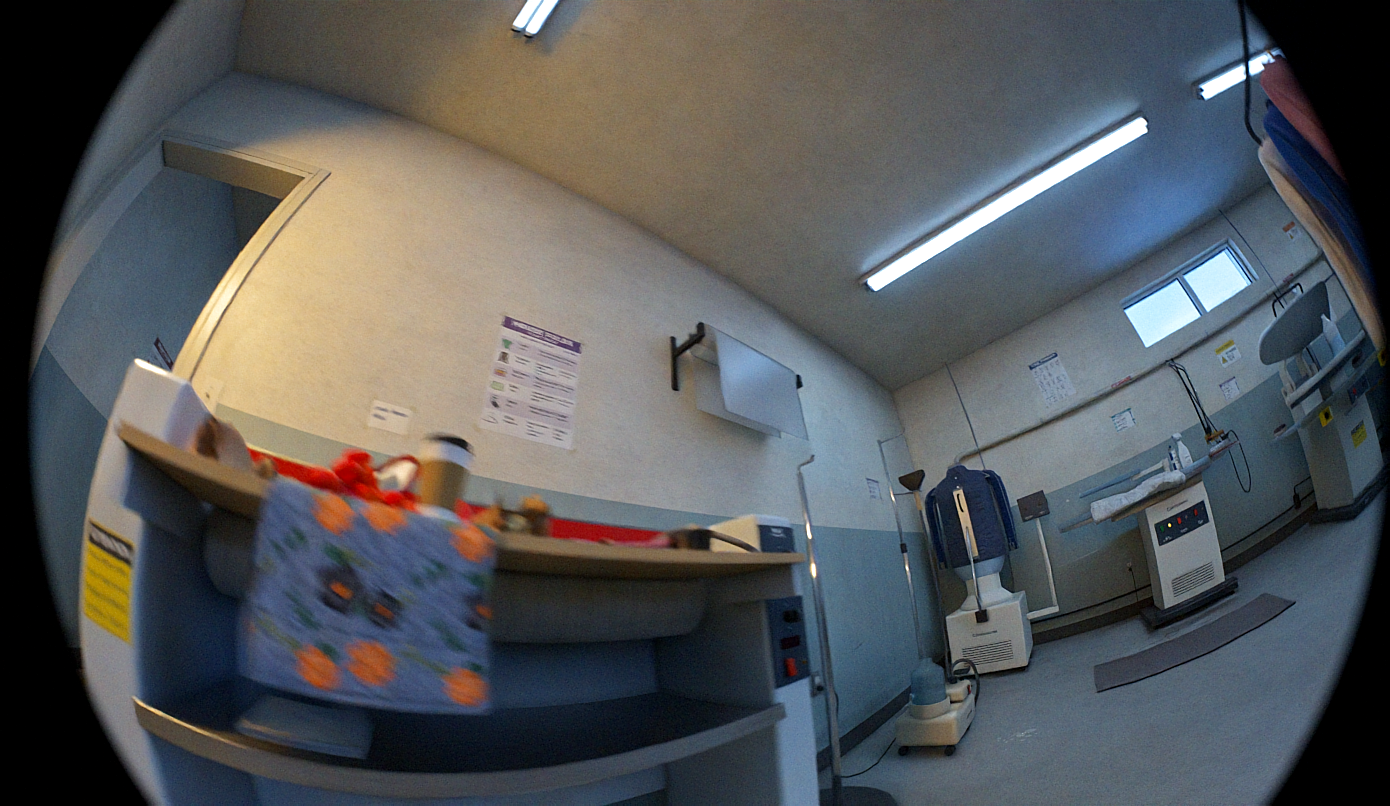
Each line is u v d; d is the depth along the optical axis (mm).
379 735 340
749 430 1838
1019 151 1393
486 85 1082
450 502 386
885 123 1396
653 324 1671
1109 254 1925
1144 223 1560
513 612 567
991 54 957
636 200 1765
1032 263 2141
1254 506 891
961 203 1775
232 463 215
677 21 988
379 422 786
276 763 128
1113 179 1348
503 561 489
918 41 996
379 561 274
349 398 742
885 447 3049
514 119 1261
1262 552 732
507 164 1419
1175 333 1655
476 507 633
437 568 313
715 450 1622
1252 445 983
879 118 1376
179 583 167
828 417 2489
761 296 2478
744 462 1719
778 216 1916
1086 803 373
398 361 872
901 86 1212
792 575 717
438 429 900
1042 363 2641
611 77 1179
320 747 222
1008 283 2349
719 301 2133
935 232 1970
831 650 1610
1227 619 599
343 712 345
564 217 1548
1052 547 2262
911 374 3490
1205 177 937
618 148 1492
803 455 2085
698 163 1608
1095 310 2281
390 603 265
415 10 662
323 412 680
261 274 588
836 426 2522
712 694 795
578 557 450
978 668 1904
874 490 2571
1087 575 1967
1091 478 2141
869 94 1270
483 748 412
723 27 1022
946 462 3180
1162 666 747
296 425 617
